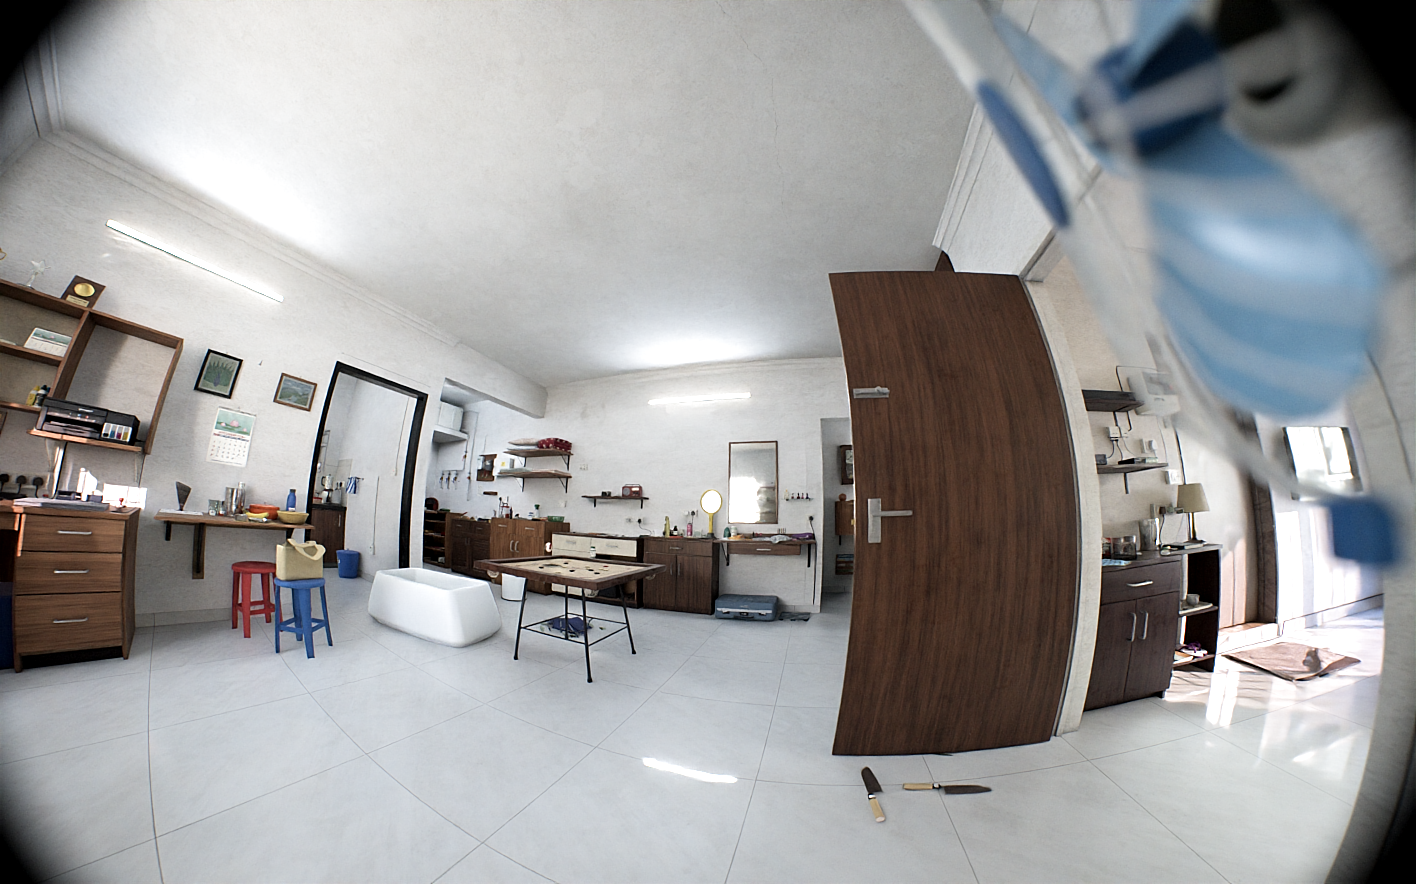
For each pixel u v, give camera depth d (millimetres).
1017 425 982
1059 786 489
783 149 1231
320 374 1761
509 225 1691
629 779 854
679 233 1914
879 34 582
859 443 1166
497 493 4626
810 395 3679
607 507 4091
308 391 1677
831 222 1717
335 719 725
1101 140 68
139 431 640
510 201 1495
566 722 1185
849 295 1261
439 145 1003
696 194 1580
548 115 989
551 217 1683
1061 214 98
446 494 4976
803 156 1260
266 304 1262
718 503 3748
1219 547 690
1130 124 51
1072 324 1290
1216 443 61
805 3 520
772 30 638
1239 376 66
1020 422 979
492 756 843
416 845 389
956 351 1095
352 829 354
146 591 608
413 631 1723
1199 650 663
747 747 1079
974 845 413
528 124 1017
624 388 4315
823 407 3620
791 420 3691
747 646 2361
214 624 895
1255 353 53
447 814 522
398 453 2885
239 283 1048
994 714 808
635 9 561
